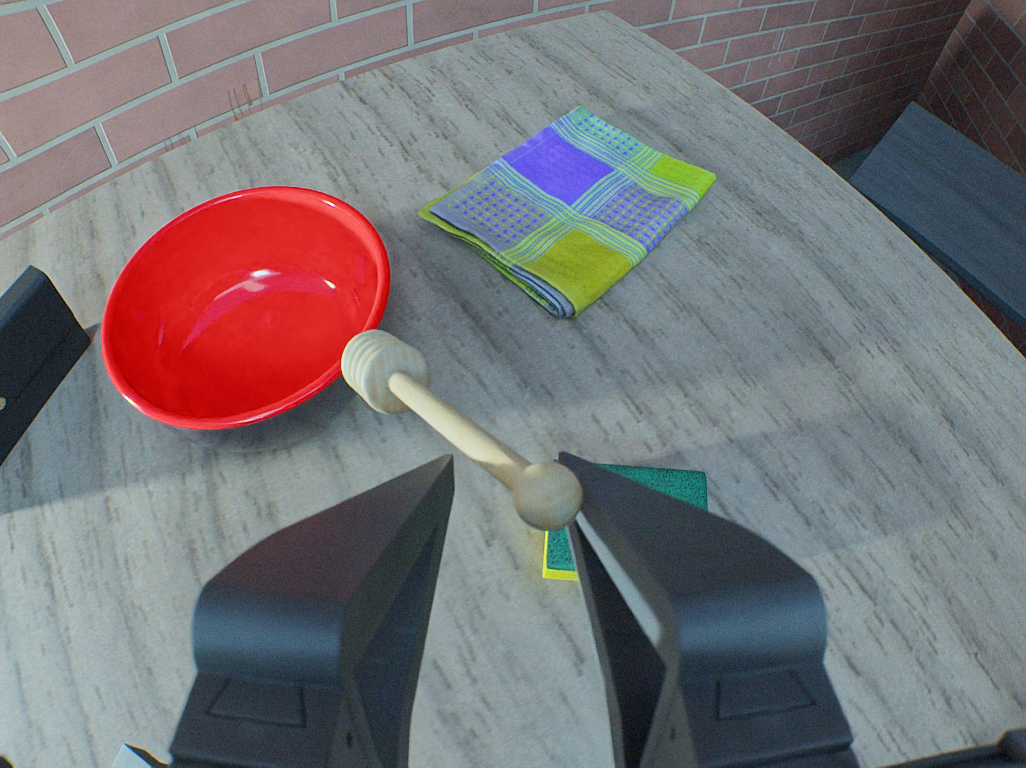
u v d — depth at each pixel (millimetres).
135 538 388
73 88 557
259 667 67
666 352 494
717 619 69
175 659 348
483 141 620
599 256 520
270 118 634
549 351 488
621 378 479
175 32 590
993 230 766
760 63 1335
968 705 349
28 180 594
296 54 718
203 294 465
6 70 499
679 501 104
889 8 1466
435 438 444
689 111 677
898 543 416
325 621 69
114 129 629
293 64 727
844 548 414
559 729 347
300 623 68
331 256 472
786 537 417
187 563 383
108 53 556
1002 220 783
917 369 503
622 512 101
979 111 1701
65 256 521
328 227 453
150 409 336
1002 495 439
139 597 367
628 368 484
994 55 1621
